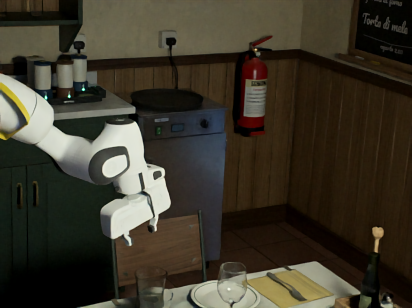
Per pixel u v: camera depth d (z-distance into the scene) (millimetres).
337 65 4465
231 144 4758
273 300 2465
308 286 2566
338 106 4526
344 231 4591
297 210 4965
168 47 4344
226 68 4602
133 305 2402
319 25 4604
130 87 4364
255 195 4939
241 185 4871
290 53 4747
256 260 4544
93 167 1969
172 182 4104
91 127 3769
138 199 2122
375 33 4182
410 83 4019
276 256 4604
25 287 3847
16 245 3767
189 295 2475
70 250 3903
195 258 2919
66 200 3821
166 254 2874
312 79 4710
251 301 2433
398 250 4217
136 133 2042
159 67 4411
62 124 3705
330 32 4524
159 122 3979
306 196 4877
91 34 4184
